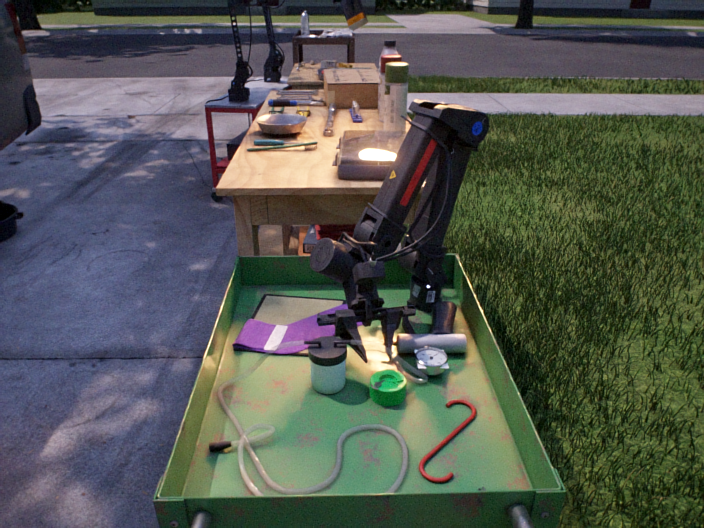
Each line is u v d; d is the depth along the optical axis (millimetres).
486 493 628
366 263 886
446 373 932
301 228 2344
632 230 2984
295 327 1045
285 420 831
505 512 643
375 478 734
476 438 798
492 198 3385
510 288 2378
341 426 820
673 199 3375
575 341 1958
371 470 746
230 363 954
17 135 2621
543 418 1609
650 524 1324
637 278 2370
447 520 647
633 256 2579
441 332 976
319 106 1964
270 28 3577
